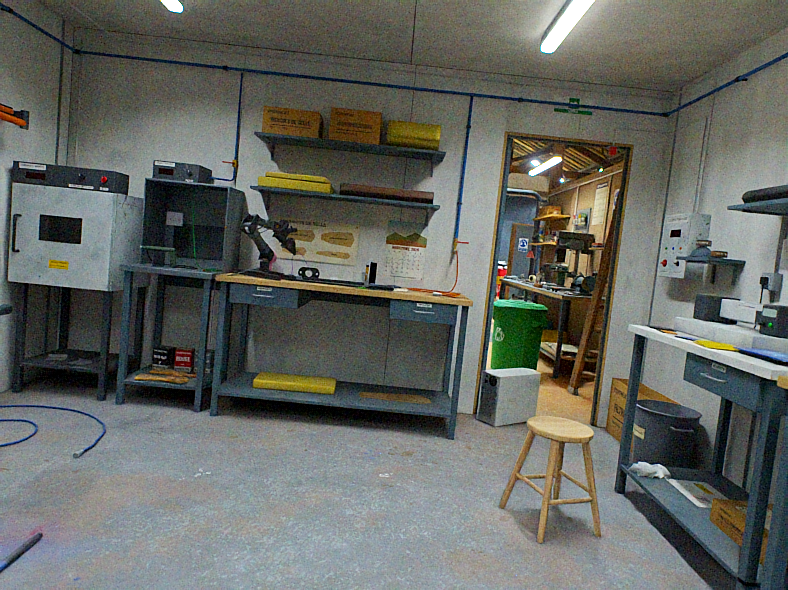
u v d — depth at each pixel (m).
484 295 4.050
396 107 3.949
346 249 4.014
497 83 3.941
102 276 3.419
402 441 3.366
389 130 3.720
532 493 2.803
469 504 2.603
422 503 2.563
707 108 3.477
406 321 4.061
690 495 2.580
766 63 2.860
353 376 4.088
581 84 3.945
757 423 2.728
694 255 3.155
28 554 1.887
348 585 1.890
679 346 2.389
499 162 3.981
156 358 3.854
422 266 4.028
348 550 2.106
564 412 4.431
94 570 1.835
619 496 2.881
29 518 2.108
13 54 3.339
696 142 3.564
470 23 3.146
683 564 2.264
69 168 3.371
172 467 2.675
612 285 4.051
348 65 3.899
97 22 3.760
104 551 1.945
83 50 3.910
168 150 3.962
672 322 3.630
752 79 3.052
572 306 7.276
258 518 2.275
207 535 2.111
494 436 3.644
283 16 3.322
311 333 4.063
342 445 3.196
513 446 3.486
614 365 4.093
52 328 3.996
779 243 2.700
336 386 3.886
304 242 4.008
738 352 2.179
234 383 3.693
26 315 3.543
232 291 3.397
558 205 8.388
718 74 3.394
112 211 3.394
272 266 4.026
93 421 3.178
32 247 3.404
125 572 1.841
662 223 3.902
